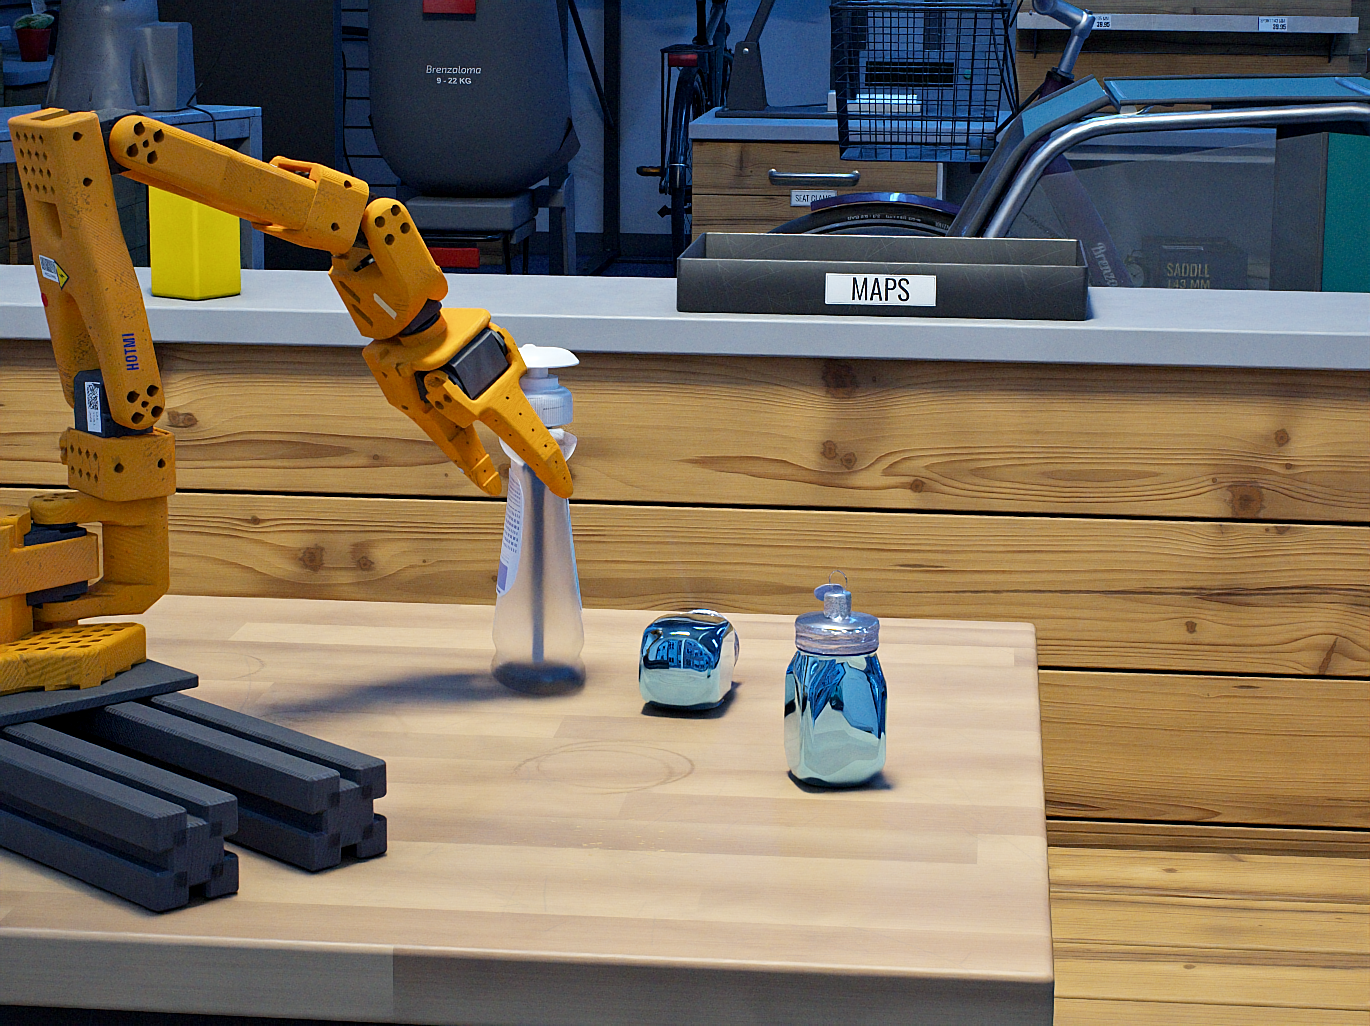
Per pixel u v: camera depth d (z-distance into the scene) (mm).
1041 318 2137
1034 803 1297
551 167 4581
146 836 1137
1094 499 2143
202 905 1152
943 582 2167
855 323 2125
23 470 2223
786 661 1545
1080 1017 1843
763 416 2157
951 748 1383
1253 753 2167
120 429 1330
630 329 2142
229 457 2204
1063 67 4466
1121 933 1998
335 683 1492
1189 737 2170
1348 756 2161
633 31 10051
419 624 1620
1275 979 1912
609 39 9993
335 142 6259
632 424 2168
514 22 4400
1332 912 2044
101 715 1289
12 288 2272
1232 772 2172
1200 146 5561
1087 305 2225
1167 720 2169
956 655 1561
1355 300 2272
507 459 2183
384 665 1529
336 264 1432
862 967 1092
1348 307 2229
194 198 1361
